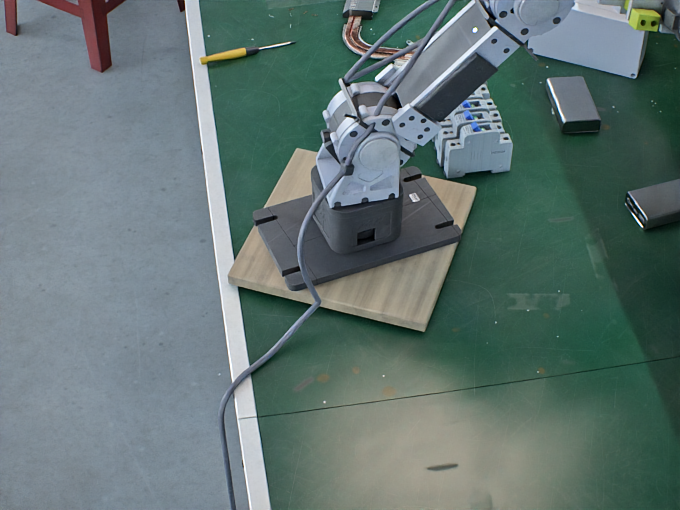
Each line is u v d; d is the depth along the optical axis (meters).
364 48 1.658
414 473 1.172
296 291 1.318
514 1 1.163
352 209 1.299
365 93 1.260
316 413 1.225
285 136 1.533
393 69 1.273
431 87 1.221
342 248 1.337
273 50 1.664
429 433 1.206
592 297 1.333
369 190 1.292
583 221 1.419
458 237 1.364
